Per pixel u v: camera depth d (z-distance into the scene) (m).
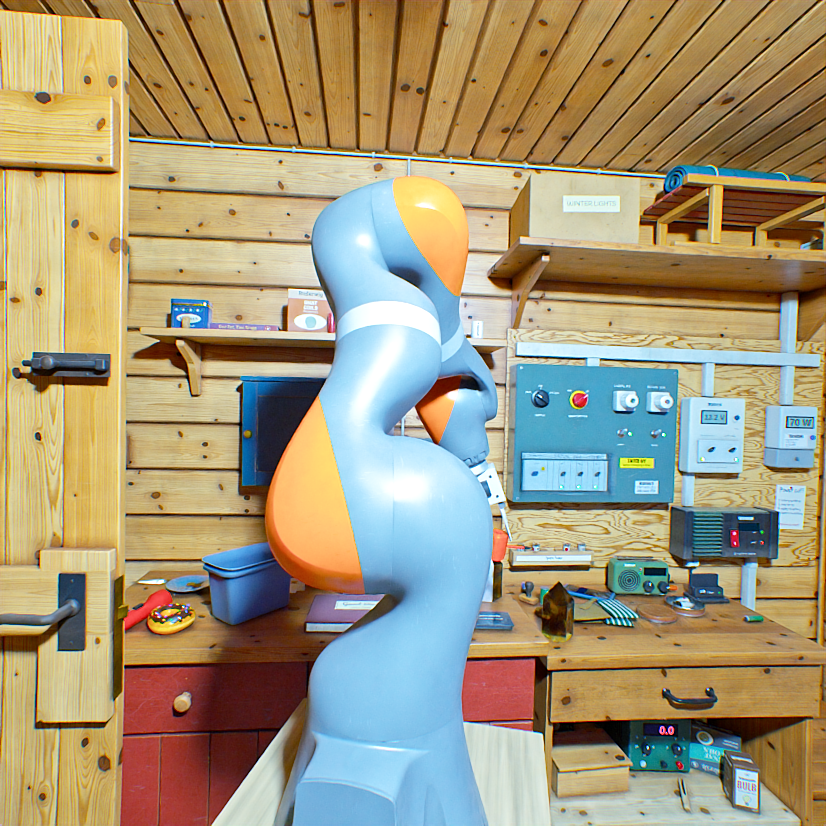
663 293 1.628
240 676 1.048
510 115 1.319
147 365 1.487
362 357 0.563
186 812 1.047
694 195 1.381
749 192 1.362
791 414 1.597
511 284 1.581
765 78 1.161
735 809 1.282
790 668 1.215
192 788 1.046
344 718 0.485
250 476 1.433
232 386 1.511
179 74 1.187
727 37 1.039
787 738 1.297
